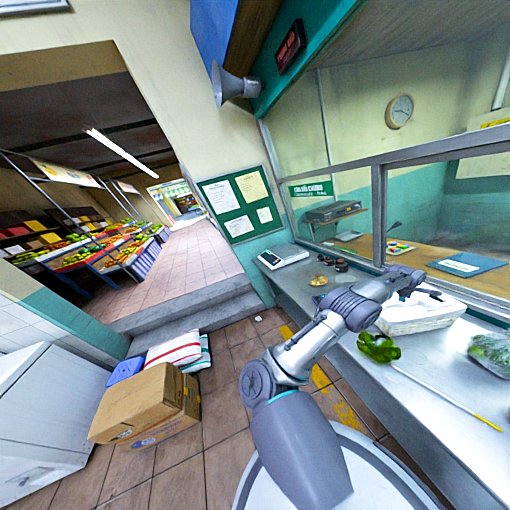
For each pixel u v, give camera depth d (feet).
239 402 3.806
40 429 3.133
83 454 3.458
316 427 0.739
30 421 3.080
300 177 3.384
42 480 3.144
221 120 3.485
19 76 2.805
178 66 2.982
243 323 5.941
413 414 1.382
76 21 2.487
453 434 1.241
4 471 2.788
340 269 3.272
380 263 2.836
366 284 1.130
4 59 2.497
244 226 4.571
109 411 3.102
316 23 1.784
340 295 1.082
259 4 1.911
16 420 2.947
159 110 3.150
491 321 1.867
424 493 0.601
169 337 5.704
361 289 1.105
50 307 4.285
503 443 1.154
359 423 3.026
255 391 0.927
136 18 2.632
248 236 4.737
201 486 2.847
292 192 3.963
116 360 5.252
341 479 0.596
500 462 1.094
